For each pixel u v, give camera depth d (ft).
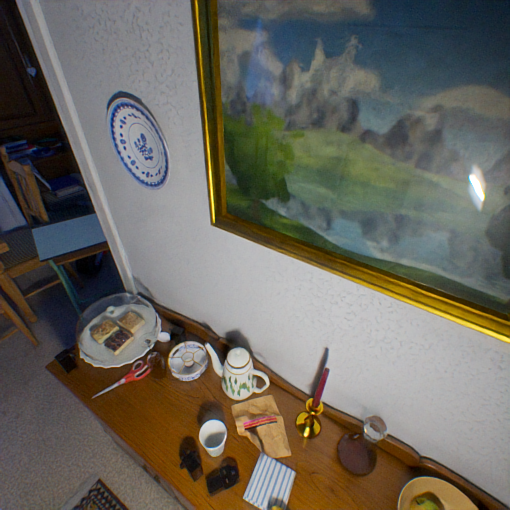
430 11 1.138
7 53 8.979
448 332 1.969
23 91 9.632
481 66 1.143
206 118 1.944
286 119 1.685
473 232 1.470
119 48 2.201
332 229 1.913
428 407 2.458
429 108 1.300
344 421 3.132
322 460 2.924
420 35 1.190
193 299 3.730
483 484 2.603
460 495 2.529
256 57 1.591
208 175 2.194
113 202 3.512
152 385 3.477
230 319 3.487
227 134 1.963
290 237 2.129
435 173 1.422
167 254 3.474
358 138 1.528
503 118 1.188
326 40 1.374
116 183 3.245
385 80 1.333
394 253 1.765
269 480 2.741
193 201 2.687
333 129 1.572
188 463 2.618
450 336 1.977
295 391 3.403
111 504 4.772
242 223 2.291
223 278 3.098
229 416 3.228
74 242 6.234
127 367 3.649
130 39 2.102
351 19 1.283
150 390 3.429
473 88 1.188
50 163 10.610
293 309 2.737
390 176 1.542
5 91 9.250
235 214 2.332
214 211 2.403
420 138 1.379
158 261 3.694
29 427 5.653
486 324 1.660
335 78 1.438
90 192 3.599
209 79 1.792
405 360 2.315
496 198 1.343
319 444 3.036
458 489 2.540
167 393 3.408
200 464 2.626
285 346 3.150
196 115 2.144
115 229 3.840
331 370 2.928
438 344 2.064
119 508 4.736
